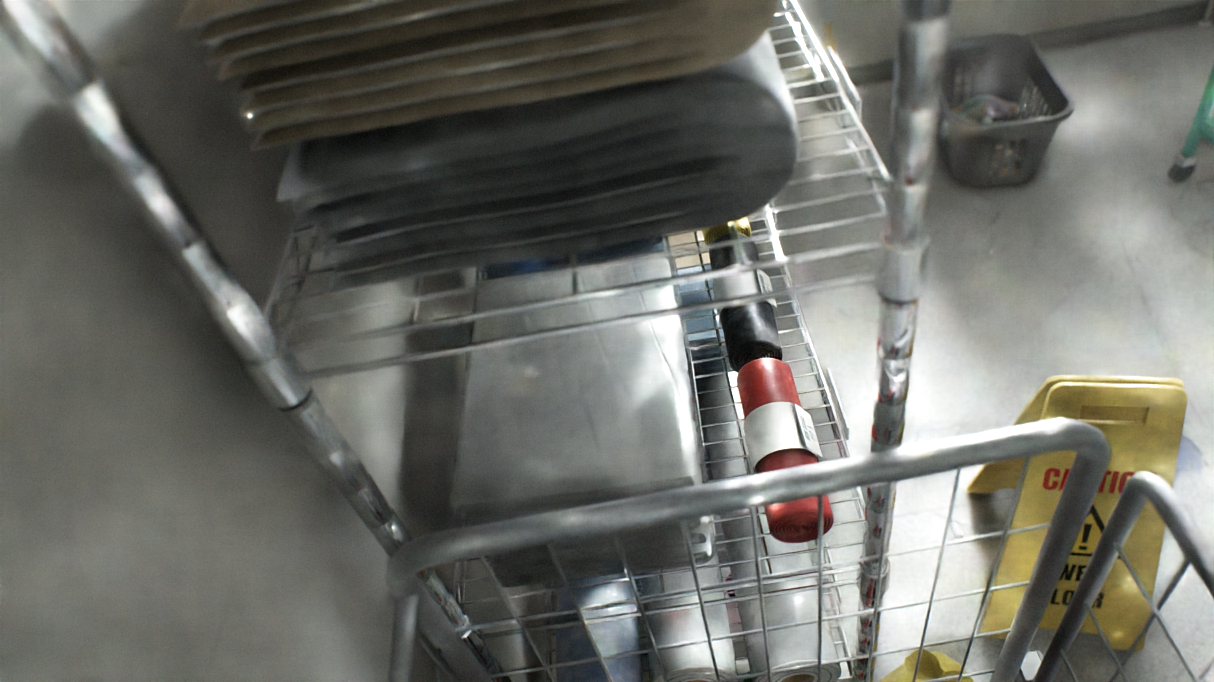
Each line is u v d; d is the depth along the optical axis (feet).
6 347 1.227
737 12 1.450
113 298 1.484
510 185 1.703
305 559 2.012
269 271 2.090
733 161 1.667
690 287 4.923
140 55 1.694
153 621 1.438
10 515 1.182
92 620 1.300
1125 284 7.409
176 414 1.608
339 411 2.360
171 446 1.575
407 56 1.502
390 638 2.428
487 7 1.454
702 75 1.580
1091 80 9.654
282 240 2.191
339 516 2.240
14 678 1.141
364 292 2.715
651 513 1.883
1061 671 5.269
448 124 1.662
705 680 3.551
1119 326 7.095
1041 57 8.605
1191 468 6.070
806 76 10.298
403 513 2.712
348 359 2.489
